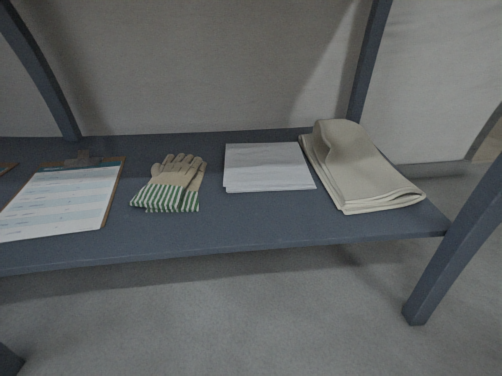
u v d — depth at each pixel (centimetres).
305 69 98.2
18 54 81.7
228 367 68.7
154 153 90.3
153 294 84.2
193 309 80.3
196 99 100.2
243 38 90.6
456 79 106.9
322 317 78.4
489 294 85.4
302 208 68.5
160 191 70.3
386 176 72.7
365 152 83.0
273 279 87.9
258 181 74.0
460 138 122.4
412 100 109.5
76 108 98.3
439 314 79.8
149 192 69.7
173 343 73.2
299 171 77.7
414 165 127.1
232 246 58.9
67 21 84.7
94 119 101.0
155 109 100.9
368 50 89.1
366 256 95.3
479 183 53.3
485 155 146.6
